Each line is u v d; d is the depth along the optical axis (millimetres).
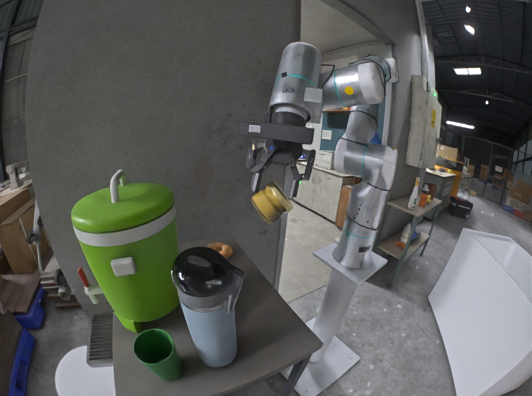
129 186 360
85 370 394
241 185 827
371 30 924
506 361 260
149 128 580
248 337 384
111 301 304
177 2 434
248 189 849
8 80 1257
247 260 660
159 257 321
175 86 570
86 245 246
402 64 1111
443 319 990
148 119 567
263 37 634
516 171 3767
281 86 367
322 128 3271
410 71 1194
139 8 383
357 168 576
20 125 1860
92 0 273
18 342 400
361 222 604
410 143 1422
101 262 258
